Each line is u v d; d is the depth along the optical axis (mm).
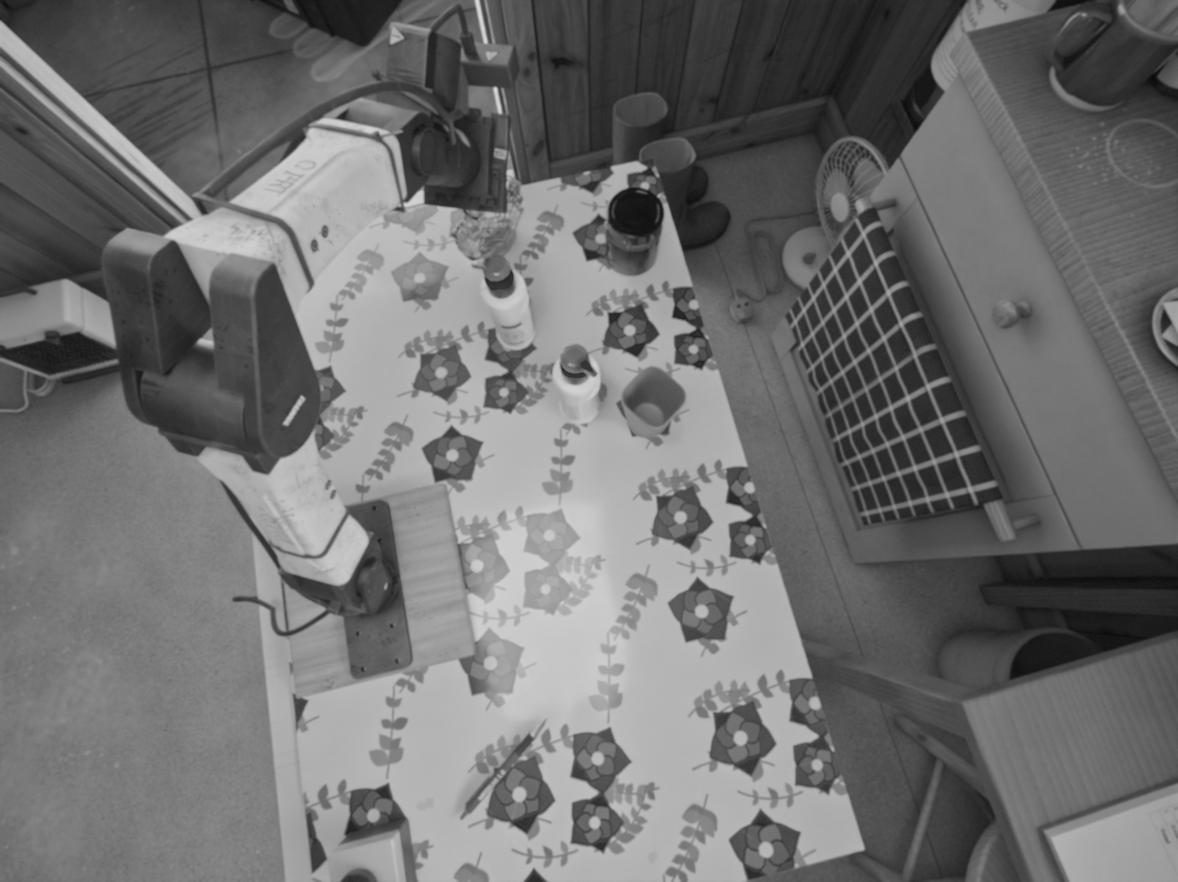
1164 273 572
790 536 1404
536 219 821
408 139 453
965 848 1245
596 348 774
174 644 1367
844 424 1064
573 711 670
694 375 763
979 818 1258
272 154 1681
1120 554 1070
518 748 653
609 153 1534
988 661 1152
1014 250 677
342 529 521
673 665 680
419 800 651
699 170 1583
